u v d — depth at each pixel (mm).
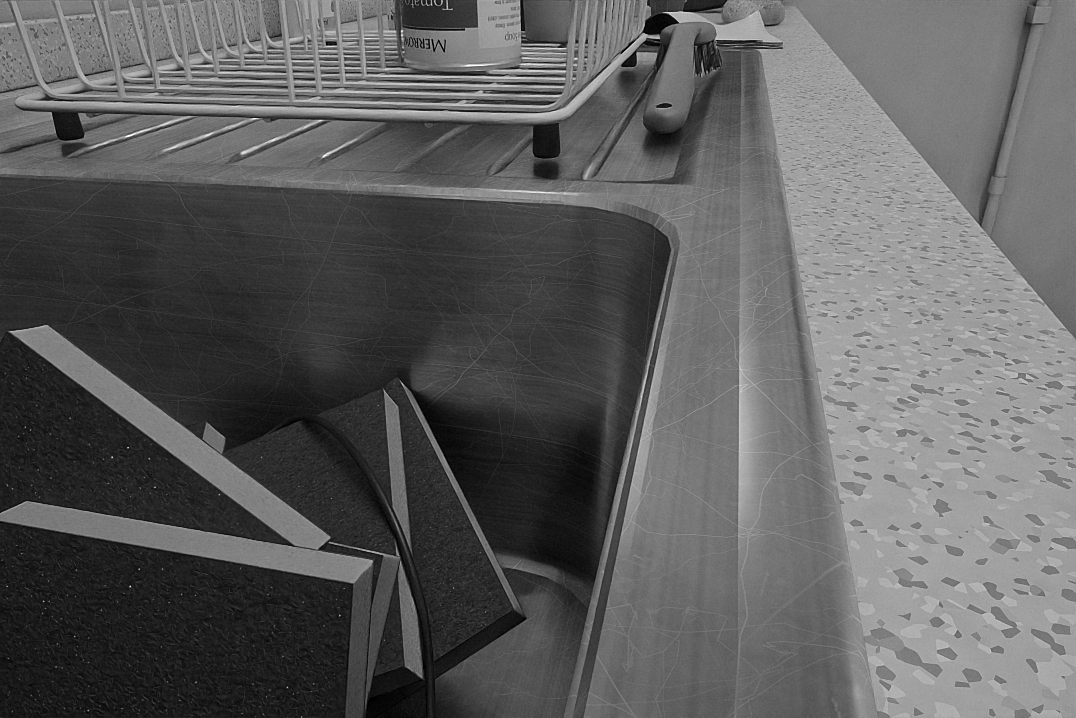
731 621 116
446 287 342
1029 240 1734
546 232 323
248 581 194
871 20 1611
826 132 424
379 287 349
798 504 138
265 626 195
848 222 288
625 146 419
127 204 360
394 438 326
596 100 544
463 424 367
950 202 308
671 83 471
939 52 1611
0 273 389
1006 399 176
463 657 293
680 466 151
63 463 212
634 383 317
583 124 472
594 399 341
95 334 393
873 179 339
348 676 195
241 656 198
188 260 364
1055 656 113
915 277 240
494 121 363
